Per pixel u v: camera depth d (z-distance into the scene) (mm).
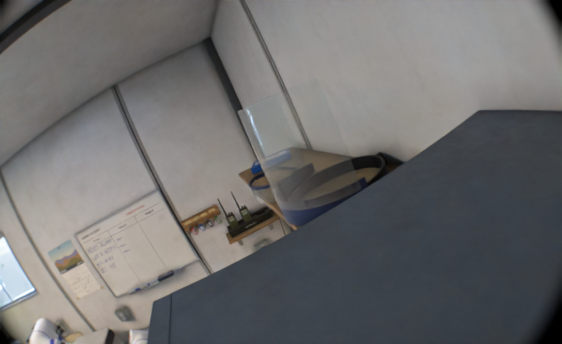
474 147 227
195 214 1826
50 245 1535
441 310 102
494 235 122
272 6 718
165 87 1681
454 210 165
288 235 245
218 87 1775
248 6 870
